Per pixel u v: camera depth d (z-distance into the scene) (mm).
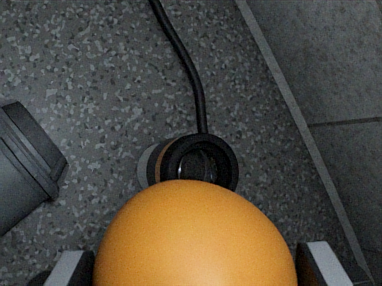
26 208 186
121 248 88
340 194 294
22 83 224
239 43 276
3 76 220
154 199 94
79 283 92
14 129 178
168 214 88
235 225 88
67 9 234
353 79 231
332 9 217
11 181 174
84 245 234
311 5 228
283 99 288
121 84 245
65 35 234
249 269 82
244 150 275
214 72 269
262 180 279
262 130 281
